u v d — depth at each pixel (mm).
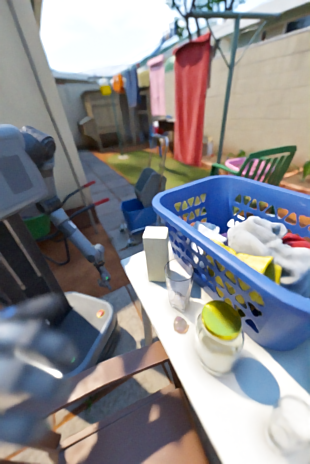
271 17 1762
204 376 470
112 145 7208
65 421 976
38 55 1590
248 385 452
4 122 1674
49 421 150
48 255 2040
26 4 1449
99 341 1016
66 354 164
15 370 133
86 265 1855
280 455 369
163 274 682
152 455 573
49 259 1820
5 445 124
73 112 6405
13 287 840
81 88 6230
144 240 606
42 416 147
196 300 633
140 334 1265
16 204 616
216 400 435
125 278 1670
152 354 580
